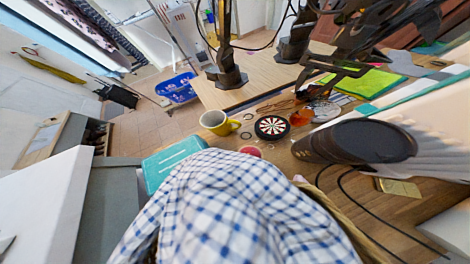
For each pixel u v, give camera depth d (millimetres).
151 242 129
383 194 194
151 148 1270
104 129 1498
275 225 96
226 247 64
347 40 147
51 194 191
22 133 1063
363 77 326
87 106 1794
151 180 239
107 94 1425
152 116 1582
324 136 130
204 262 60
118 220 237
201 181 105
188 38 1998
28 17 480
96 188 242
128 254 107
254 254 63
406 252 158
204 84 593
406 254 158
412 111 101
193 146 263
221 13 278
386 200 190
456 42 352
